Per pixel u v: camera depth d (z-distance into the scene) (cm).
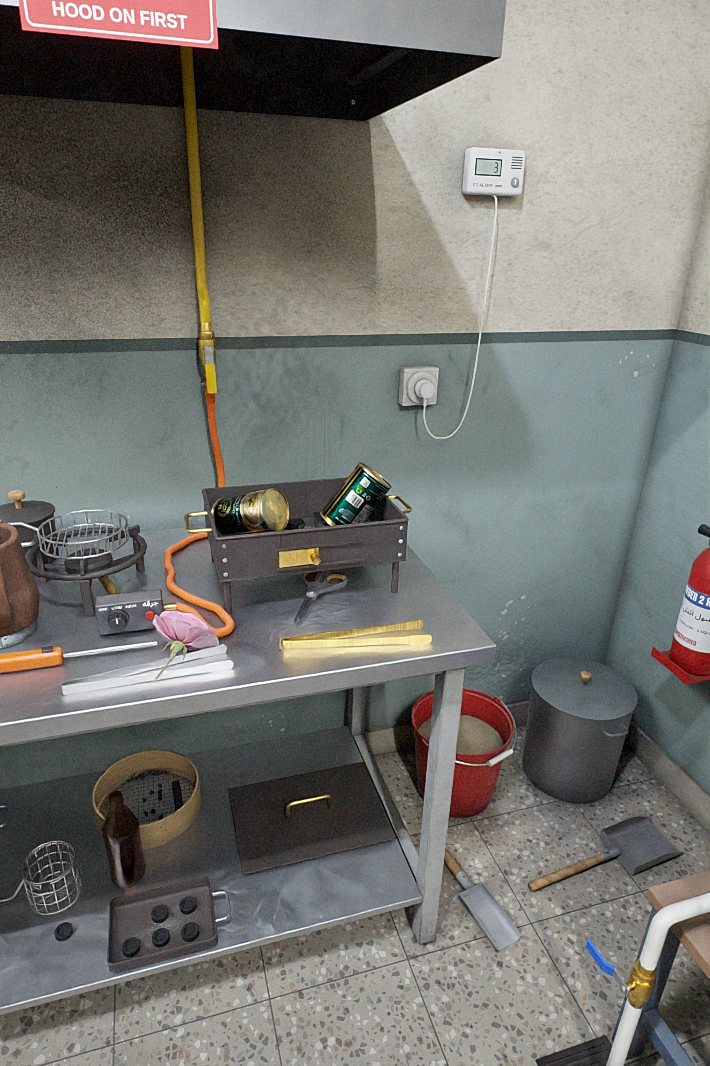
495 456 169.8
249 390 145.1
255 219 131.8
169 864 144.1
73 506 144.2
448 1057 125.5
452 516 173.4
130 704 94.4
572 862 165.5
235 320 138.4
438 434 162.6
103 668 101.7
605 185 149.4
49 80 113.7
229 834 151.6
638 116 145.3
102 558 121.2
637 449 182.0
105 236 125.6
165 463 146.2
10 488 139.0
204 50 117.9
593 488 183.0
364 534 117.2
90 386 135.4
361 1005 133.6
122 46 114.4
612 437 177.9
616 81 141.0
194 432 145.3
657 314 166.7
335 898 137.5
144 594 110.4
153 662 101.2
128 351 134.8
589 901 155.9
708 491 165.2
